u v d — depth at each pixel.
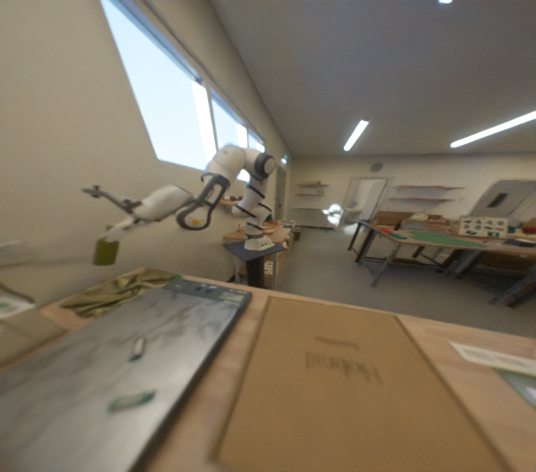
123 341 0.284
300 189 4.209
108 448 0.166
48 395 0.206
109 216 0.554
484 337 0.372
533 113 1.597
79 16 0.412
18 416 0.187
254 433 0.169
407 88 1.335
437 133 2.195
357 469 0.149
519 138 2.262
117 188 0.561
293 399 0.198
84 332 0.299
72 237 0.476
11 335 0.277
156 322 0.328
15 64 0.343
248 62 1.131
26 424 0.181
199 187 0.955
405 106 1.592
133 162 0.594
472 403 0.248
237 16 0.841
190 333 0.305
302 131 2.294
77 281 0.505
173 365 0.248
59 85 0.402
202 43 0.785
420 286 1.750
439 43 0.945
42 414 0.189
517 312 1.386
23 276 0.404
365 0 0.754
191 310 0.365
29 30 0.351
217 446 0.160
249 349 0.261
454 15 0.801
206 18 0.781
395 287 1.711
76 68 0.423
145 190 0.655
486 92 1.348
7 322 0.270
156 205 0.426
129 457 0.161
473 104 1.519
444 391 0.213
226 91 1.028
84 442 0.169
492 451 0.165
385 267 1.528
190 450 0.193
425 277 1.960
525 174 2.990
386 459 0.155
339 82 1.294
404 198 3.514
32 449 0.164
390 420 0.183
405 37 0.918
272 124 1.997
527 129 1.983
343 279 1.840
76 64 0.422
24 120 0.365
